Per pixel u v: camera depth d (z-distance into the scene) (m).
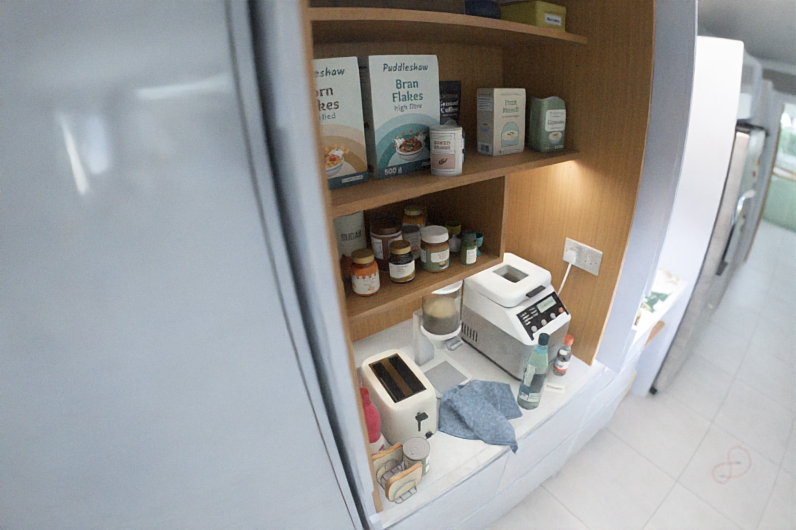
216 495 0.482
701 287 1.593
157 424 0.387
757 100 1.538
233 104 0.312
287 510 0.586
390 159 0.812
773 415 1.566
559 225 1.200
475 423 1.042
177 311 0.357
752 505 1.132
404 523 0.872
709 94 1.245
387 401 0.964
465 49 1.076
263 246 0.384
